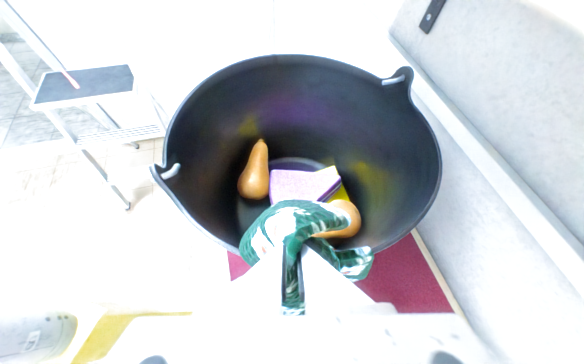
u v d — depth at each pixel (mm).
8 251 1259
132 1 997
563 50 207
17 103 1830
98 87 937
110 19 819
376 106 351
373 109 357
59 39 1046
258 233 161
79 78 961
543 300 265
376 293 386
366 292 387
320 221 128
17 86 1931
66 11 970
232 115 373
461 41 293
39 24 984
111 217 1376
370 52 479
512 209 262
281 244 115
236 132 400
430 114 364
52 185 1472
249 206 456
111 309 550
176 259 1266
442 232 393
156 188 1484
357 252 188
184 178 275
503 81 258
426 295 387
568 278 225
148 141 1677
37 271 1213
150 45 1162
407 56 375
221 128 366
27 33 990
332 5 592
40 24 985
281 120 435
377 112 353
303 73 370
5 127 1702
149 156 1610
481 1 262
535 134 240
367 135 385
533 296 275
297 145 489
